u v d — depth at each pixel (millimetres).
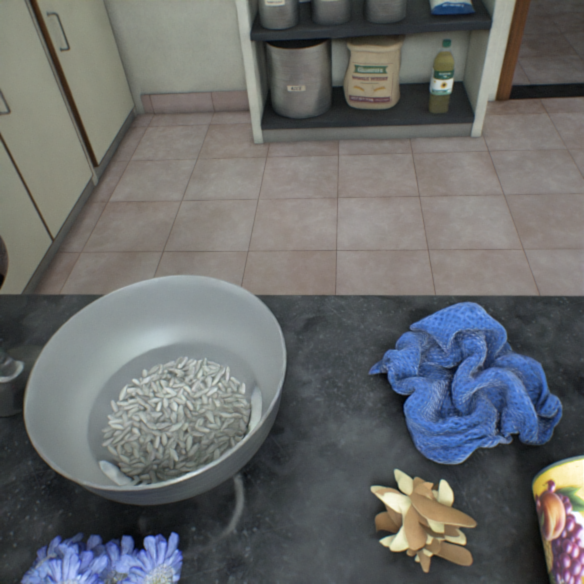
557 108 2361
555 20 3075
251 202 2039
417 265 1720
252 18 2072
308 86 2176
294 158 2239
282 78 2171
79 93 2032
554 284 1615
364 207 1961
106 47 2260
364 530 339
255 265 1782
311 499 355
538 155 2111
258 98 2217
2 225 1578
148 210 2056
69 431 372
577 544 267
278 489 362
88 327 400
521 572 315
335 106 2326
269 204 2021
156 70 2485
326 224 1908
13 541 351
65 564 285
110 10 2310
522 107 2392
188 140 2419
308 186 2085
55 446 348
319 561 328
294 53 2079
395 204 1959
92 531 352
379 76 2160
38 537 352
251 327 410
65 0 1929
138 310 421
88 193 2152
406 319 460
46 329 486
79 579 278
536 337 436
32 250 1729
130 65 2478
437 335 406
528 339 435
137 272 1804
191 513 355
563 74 2588
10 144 1615
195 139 2420
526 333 439
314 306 480
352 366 430
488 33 1968
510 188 1973
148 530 349
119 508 362
